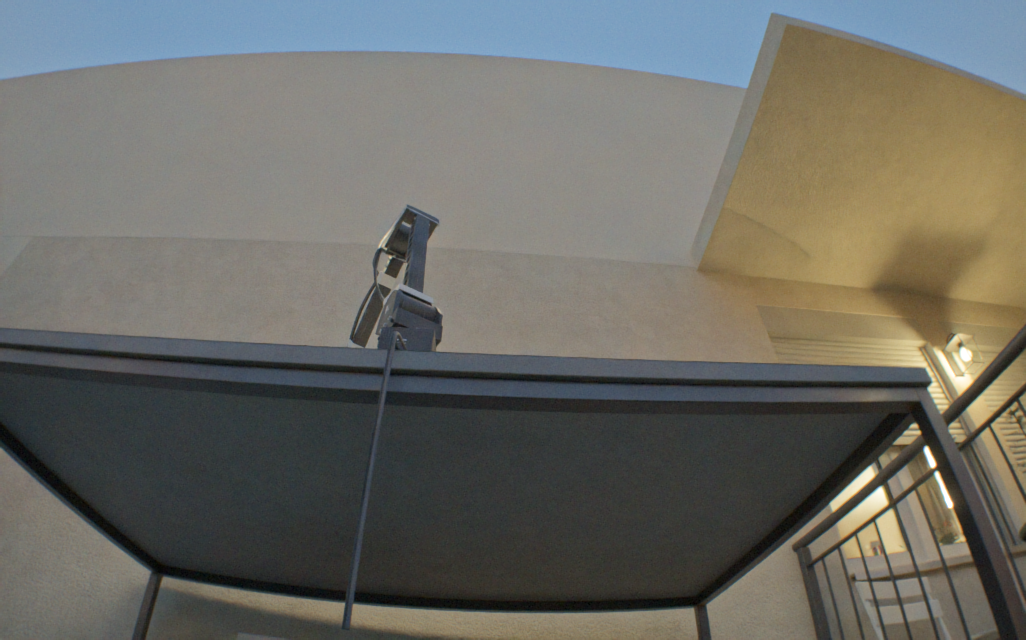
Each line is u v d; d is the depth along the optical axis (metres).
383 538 1.238
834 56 2.057
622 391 0.762
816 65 2.100
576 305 2.757
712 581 1.528
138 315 2.478
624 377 0.768
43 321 2.387
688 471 0.978
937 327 2.903
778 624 1.702
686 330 2.697
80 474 1.096
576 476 0.986
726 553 1.336
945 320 2.959
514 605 1.618
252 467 0.996
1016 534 1.975
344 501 1.089
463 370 0.762
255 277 2.726
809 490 1.066
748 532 1.228
